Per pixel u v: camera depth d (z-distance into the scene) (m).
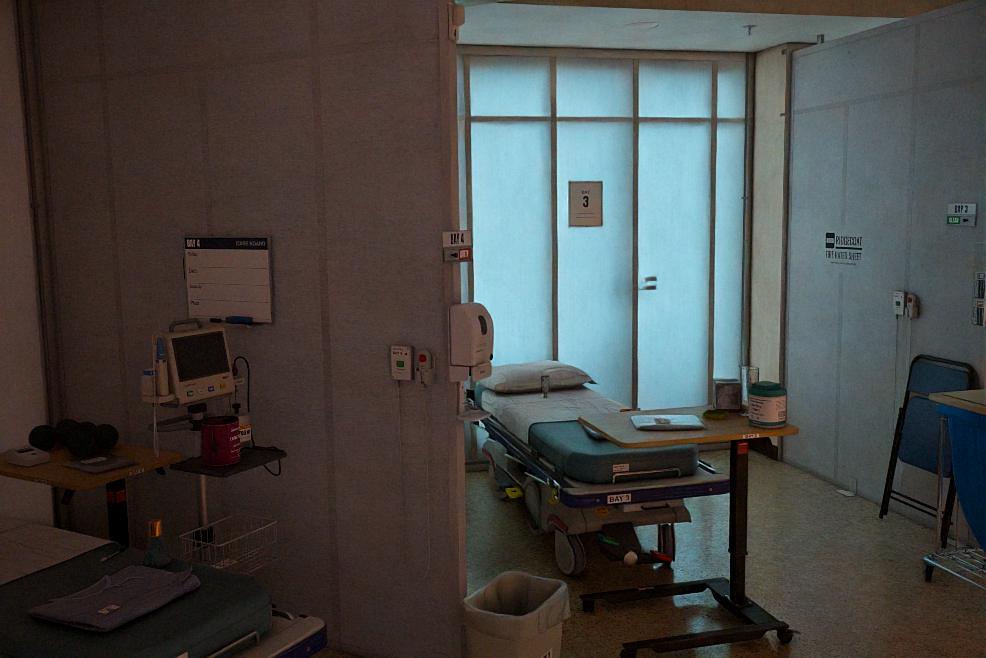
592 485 4.200
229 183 3.820
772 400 3.708
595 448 4.333
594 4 4.956
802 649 3.763
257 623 2.714
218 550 4.095
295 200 3.663
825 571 4.553
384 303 3.512
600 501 4.104
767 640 3.844
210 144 3.845
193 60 3.837
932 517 5.125
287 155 3.657
